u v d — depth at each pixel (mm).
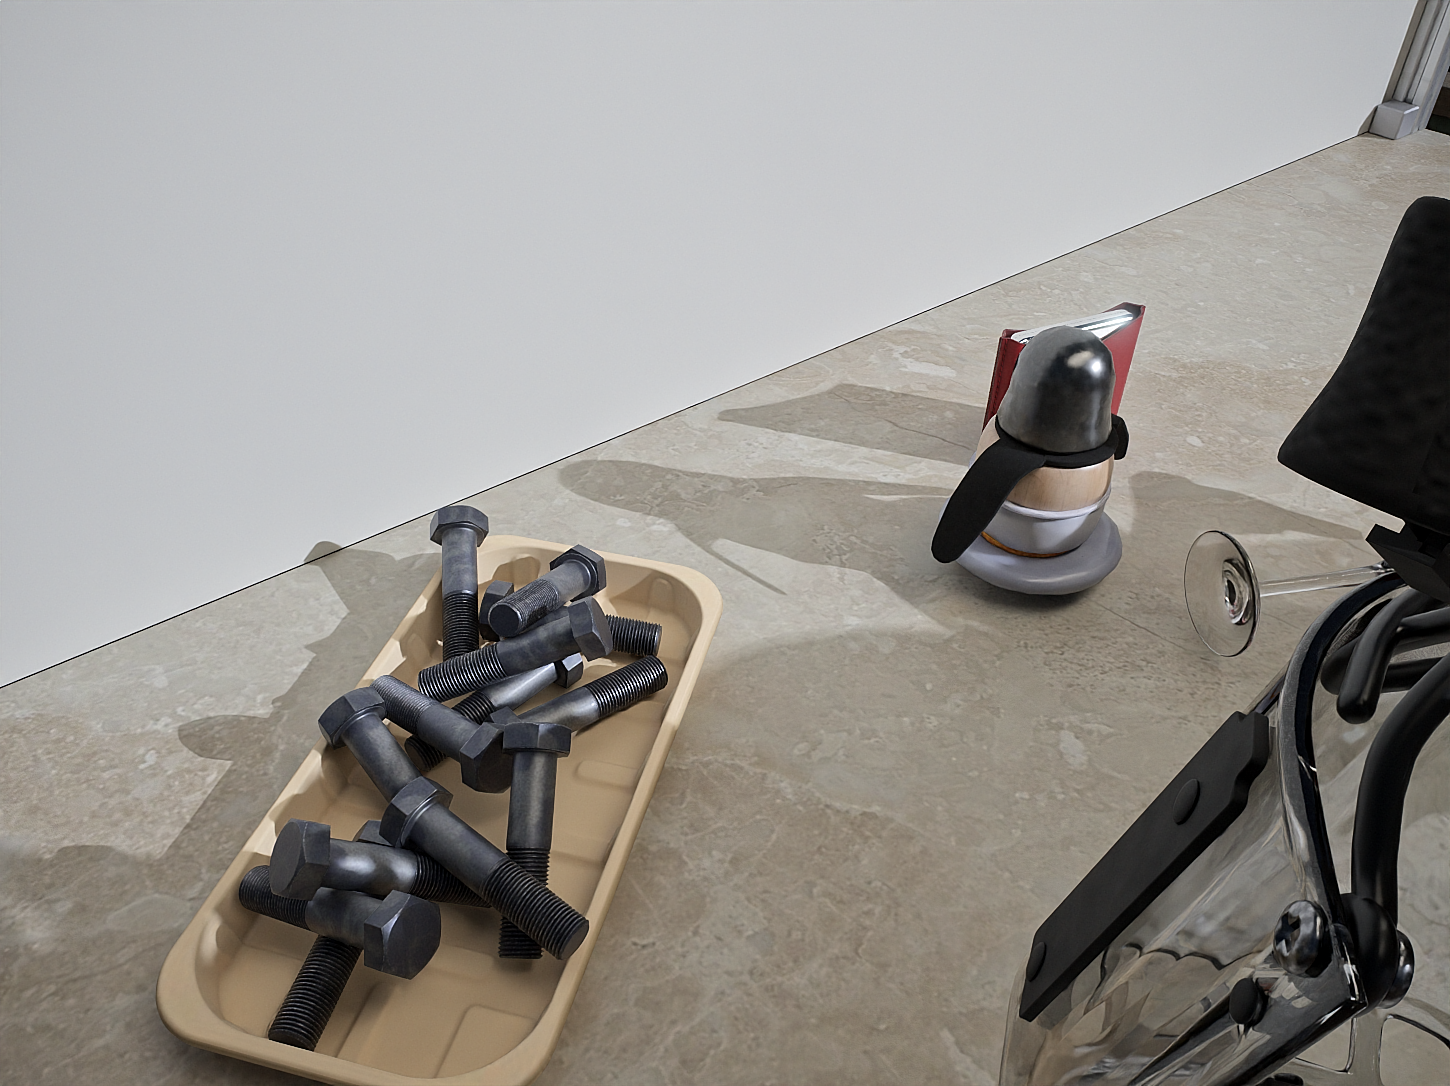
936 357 777
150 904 437
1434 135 1148
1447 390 78
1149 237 938
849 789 489
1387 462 78
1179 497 659
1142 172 922
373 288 544
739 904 444
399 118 512
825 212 713
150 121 449
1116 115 862
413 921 381
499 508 635
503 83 536
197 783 483
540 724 427
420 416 595
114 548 524
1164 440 705
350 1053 392
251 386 529
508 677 496
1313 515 649
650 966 423
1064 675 545
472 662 493
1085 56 804
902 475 669
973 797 487
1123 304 664
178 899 439
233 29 453
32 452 481
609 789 484
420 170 530
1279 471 682
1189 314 835
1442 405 78
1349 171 1065
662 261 649
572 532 620
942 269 816
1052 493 543
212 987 403
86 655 539
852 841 468
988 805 484
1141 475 675
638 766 495
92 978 414
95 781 482
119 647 544
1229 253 918
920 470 673
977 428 710
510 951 409
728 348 716
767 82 635
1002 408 555
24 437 476
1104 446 547
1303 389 757
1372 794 135
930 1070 395
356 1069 368
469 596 536
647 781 461
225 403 524
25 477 484
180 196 470
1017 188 827
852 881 454
